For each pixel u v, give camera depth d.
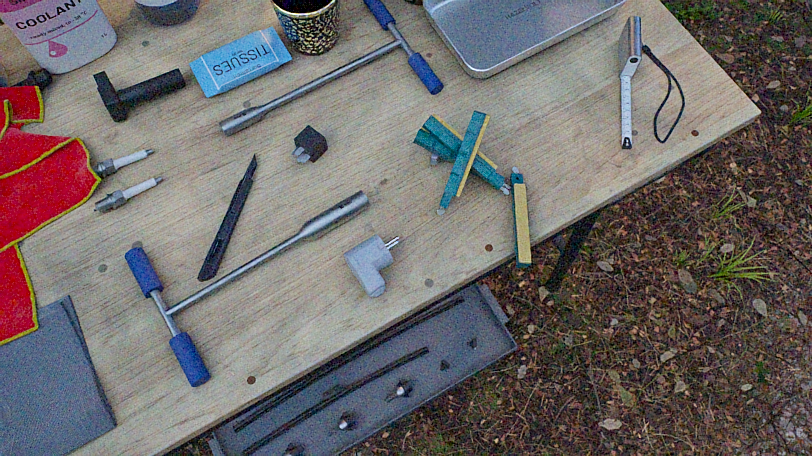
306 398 1.511
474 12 0.890
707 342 1.551
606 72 0.865
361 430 1.483
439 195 0.800
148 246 0.778
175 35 0.894
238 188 0.797
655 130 0.830
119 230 0.786
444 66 0.871
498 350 1.548
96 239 0.782
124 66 0.875
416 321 1.562
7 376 0.716
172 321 0.729
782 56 1.856
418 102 0.850
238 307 0.749
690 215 1.676
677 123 0.835
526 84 0.859
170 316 0.731
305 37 0.837
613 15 0.900
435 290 0.755
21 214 0.793
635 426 1.483
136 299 0.754
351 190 0.804
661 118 0.838
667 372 1.526
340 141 0.830
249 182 0.800
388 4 0.911
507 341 1.556
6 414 0.702
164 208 0.797
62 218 0.793
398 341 1.559
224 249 0.770
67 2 0.787
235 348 0.732
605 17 0.879
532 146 0.825
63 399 0.704
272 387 0.717
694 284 1.608
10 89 0.834
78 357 0.725
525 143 0.826
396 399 1.508
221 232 0.775
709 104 0.845
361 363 1.540
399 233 0.782
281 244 0.761
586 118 0.839
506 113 0.843
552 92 0.854
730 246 1.645
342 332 0.737
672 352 1.545
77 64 0.865
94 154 0.826
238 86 0.862
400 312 0.746
